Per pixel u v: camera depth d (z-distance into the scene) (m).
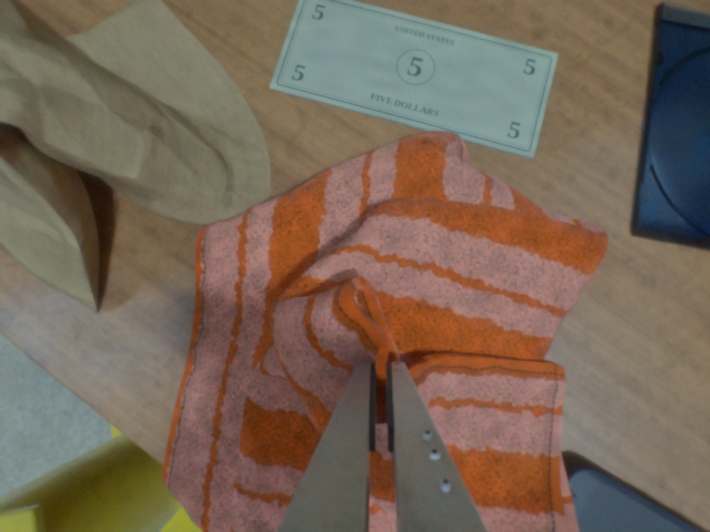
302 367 0.167
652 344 0.226
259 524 0.191
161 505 0.515
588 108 0.244
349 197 0.217
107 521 0.415
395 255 0.185
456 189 0.206
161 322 0.231
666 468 0.218
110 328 0.231
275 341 0.174
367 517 0.116
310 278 0.186
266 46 0.251
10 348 0.983
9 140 0.145
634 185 0.237
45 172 0.158
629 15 0.251
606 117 0.243
